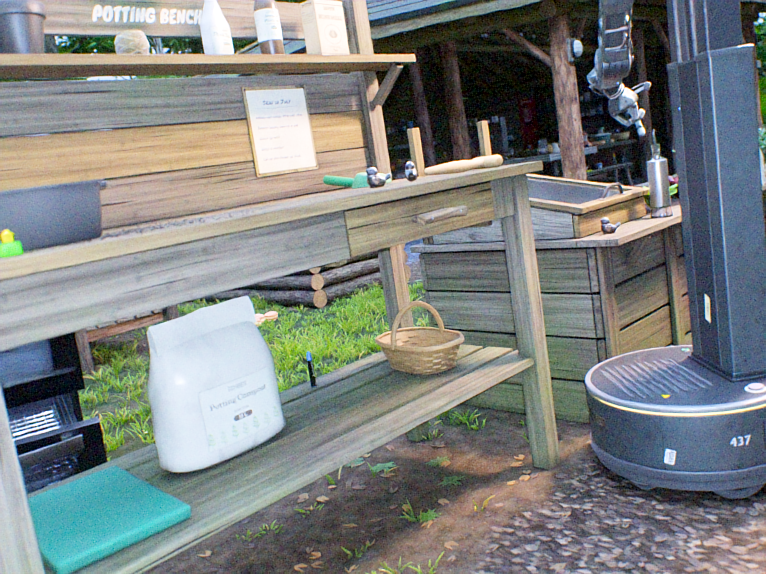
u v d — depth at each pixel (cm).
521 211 195.9
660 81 1243.7
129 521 129.6
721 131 173.8
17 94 155.1
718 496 178.1
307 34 200.4
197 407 152.7
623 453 184.3
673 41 189.1
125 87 172.0
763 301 180.5
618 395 185.5
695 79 179.2
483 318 255.1
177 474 155.7
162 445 153.8
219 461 156.1
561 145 709.5
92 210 126.4
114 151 170.2
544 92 1413.4
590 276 222.7
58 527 131.5
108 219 169.3
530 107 1447.4
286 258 141.5
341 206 145.5
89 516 134.2
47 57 143.5
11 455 105.4
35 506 142.7
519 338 203.8
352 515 197.0
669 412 172.8
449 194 175.9
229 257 132.4
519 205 195.2
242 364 160.7
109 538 124.1
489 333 254.9
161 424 152.7
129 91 172.7
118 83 170.8
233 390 158.5
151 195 176.8
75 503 141.2
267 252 138.3
